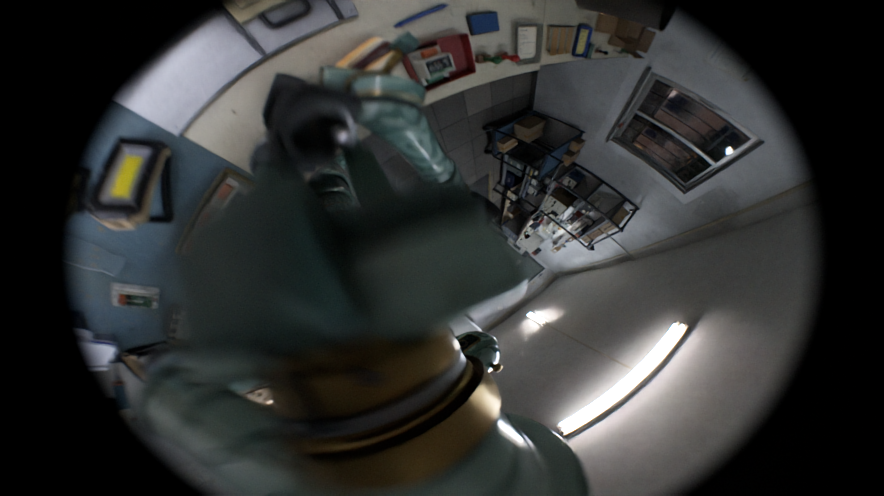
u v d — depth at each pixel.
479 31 0.171
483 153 2.007
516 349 2.805
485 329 5.640
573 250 3.690
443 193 0.051
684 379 0.372
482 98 1.205
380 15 0.093
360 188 0.066
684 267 1.036
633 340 1.017
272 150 0.056
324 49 0.119
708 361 0.320
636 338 1.006
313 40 0.094
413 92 0.118
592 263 3.364
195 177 0.146
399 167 1.495
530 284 5.750
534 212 2.760
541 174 1.644
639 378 0.627
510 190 2.846
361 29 0.109
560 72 0.883
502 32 0.186
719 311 0.446
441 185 0.053
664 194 1.122
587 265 3.598
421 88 0.120
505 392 1.669
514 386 1.693
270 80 0.119
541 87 1.189
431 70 0.218
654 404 0.398
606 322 1.594
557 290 4.398
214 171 0.170
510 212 3.820
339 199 0.639
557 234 3.458
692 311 0.666
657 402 0.394
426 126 0.178
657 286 1.266
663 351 0.625
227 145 0.157
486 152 1.944
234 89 0.093
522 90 1.278
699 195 0.768
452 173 0.327
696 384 0.288
